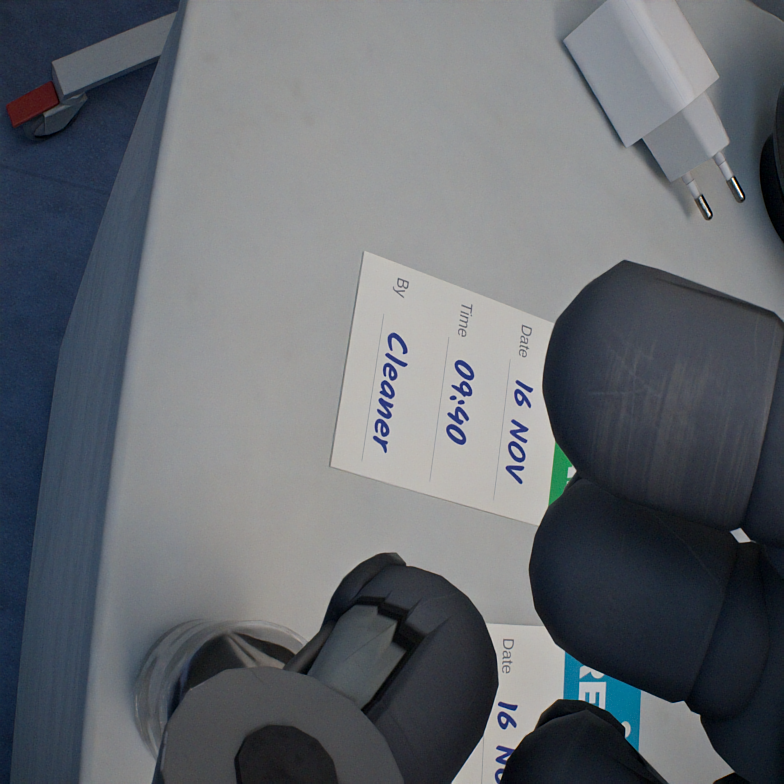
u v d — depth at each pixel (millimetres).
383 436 305
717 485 62
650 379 62
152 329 283
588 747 83
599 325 65
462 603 88
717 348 62
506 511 318
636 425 63
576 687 318
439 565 307
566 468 330
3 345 1115
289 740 68
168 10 1274
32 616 820
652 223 368
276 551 287
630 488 66
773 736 74
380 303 312
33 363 1127
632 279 66
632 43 333
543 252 344
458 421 317
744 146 398
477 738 85
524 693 310
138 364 280
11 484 1092
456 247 330
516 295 336
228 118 304
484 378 323
